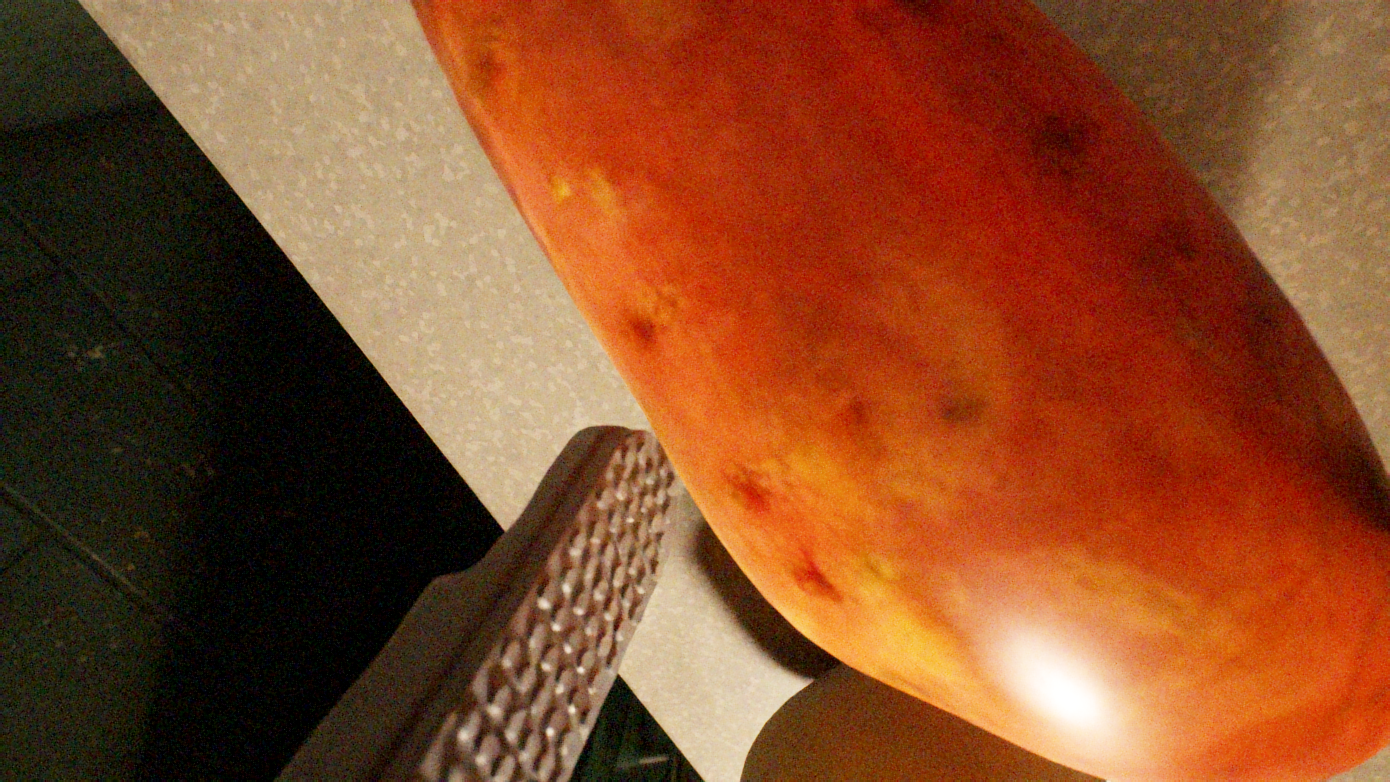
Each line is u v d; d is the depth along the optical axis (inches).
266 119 5.84
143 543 29.70
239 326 36.70
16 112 28.43
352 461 40.51
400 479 43.35
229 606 31.98
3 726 24.50
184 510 31.52
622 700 26.08
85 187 32.13
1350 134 4.81
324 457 38.90
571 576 3.47
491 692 2.93
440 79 5.46
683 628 8.57
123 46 5.69
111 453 29.68
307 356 39.94
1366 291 5.34
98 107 32.92
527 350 6.71
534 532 3.51
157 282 33.61
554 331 6.55
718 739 9.75
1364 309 5.41
